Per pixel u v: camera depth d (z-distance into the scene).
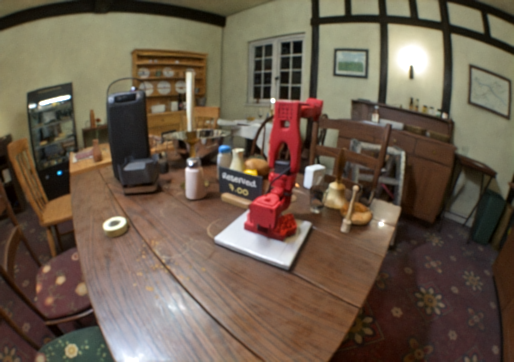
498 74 0.899
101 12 1.741
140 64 2.531
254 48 3.234
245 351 0.209
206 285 0.306
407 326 0.824
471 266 1.117
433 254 1.356
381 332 0.832
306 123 2.956
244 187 0.537
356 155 0.923
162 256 0.359
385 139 0.796
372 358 0.704
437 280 1.087
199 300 0.278
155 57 2.741
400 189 1.399
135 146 0.661
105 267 0.310
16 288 0.287
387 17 1.612
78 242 0.357
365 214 0.469
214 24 3.212
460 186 1.678
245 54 3.280
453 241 1.480
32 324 0.590
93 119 2.114
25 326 0.548
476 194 1.530
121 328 0.211
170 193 0.609
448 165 1.444
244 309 0.269
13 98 1.310
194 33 3.062
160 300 0.269
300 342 0.219
